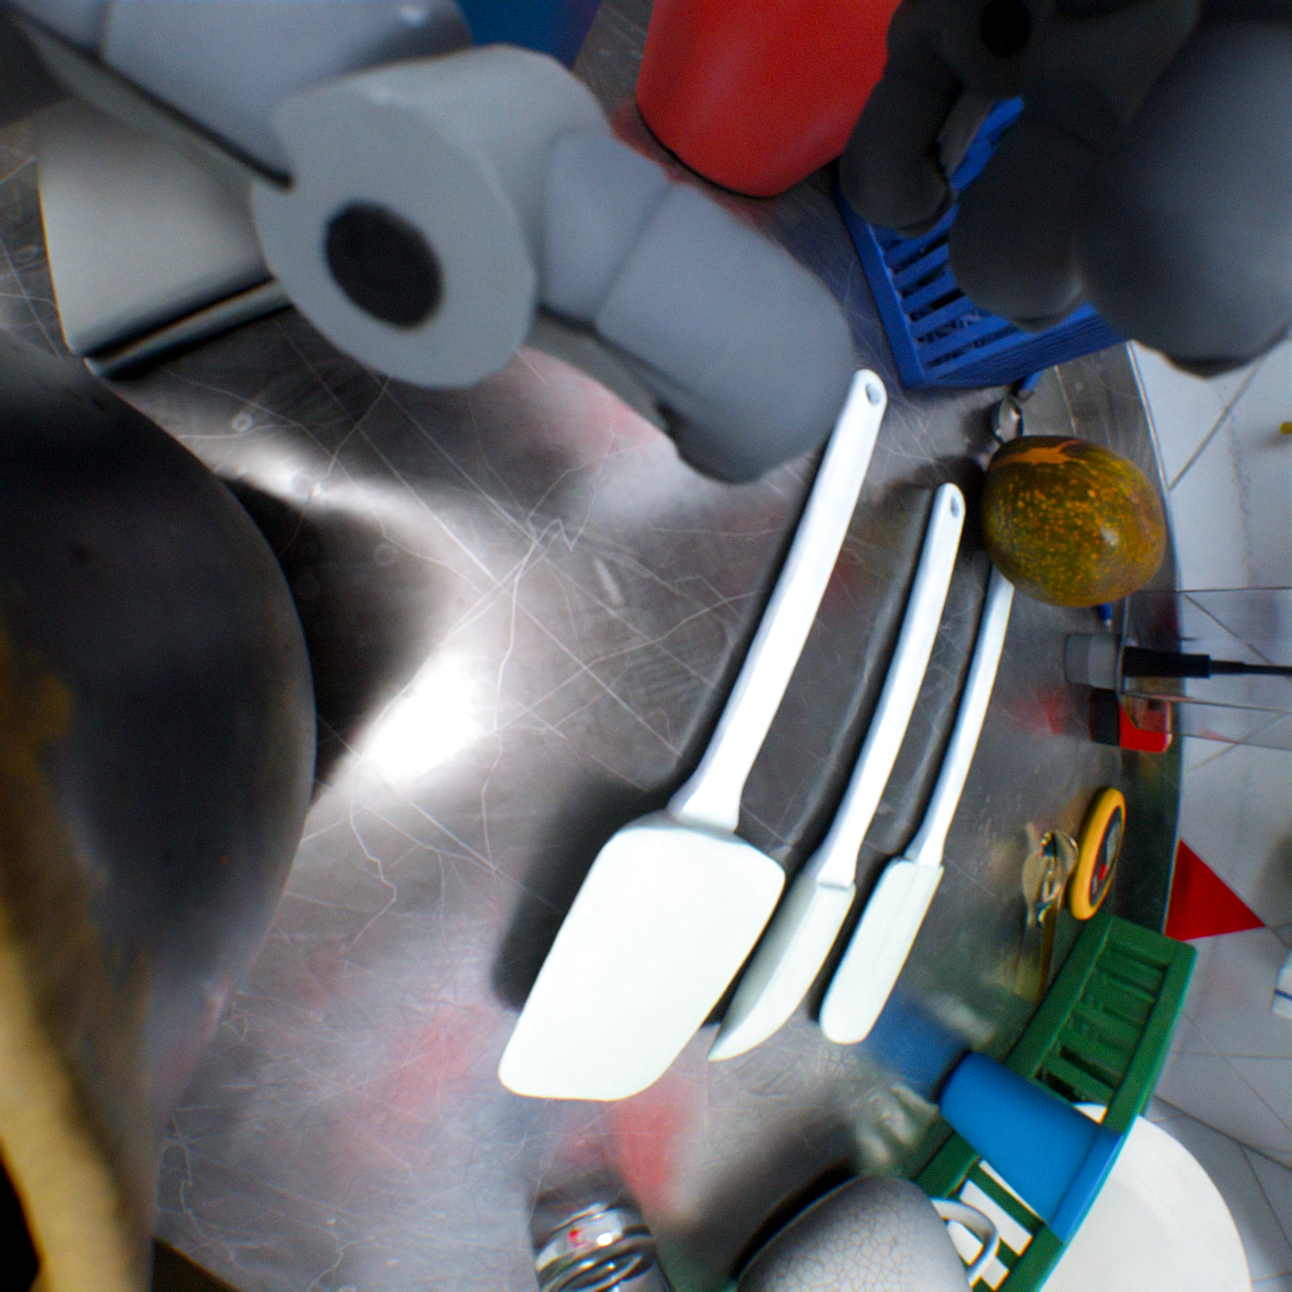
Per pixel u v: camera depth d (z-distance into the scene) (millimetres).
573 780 101
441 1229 57
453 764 90
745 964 116
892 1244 80
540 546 105
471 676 94
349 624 84
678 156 135
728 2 79
